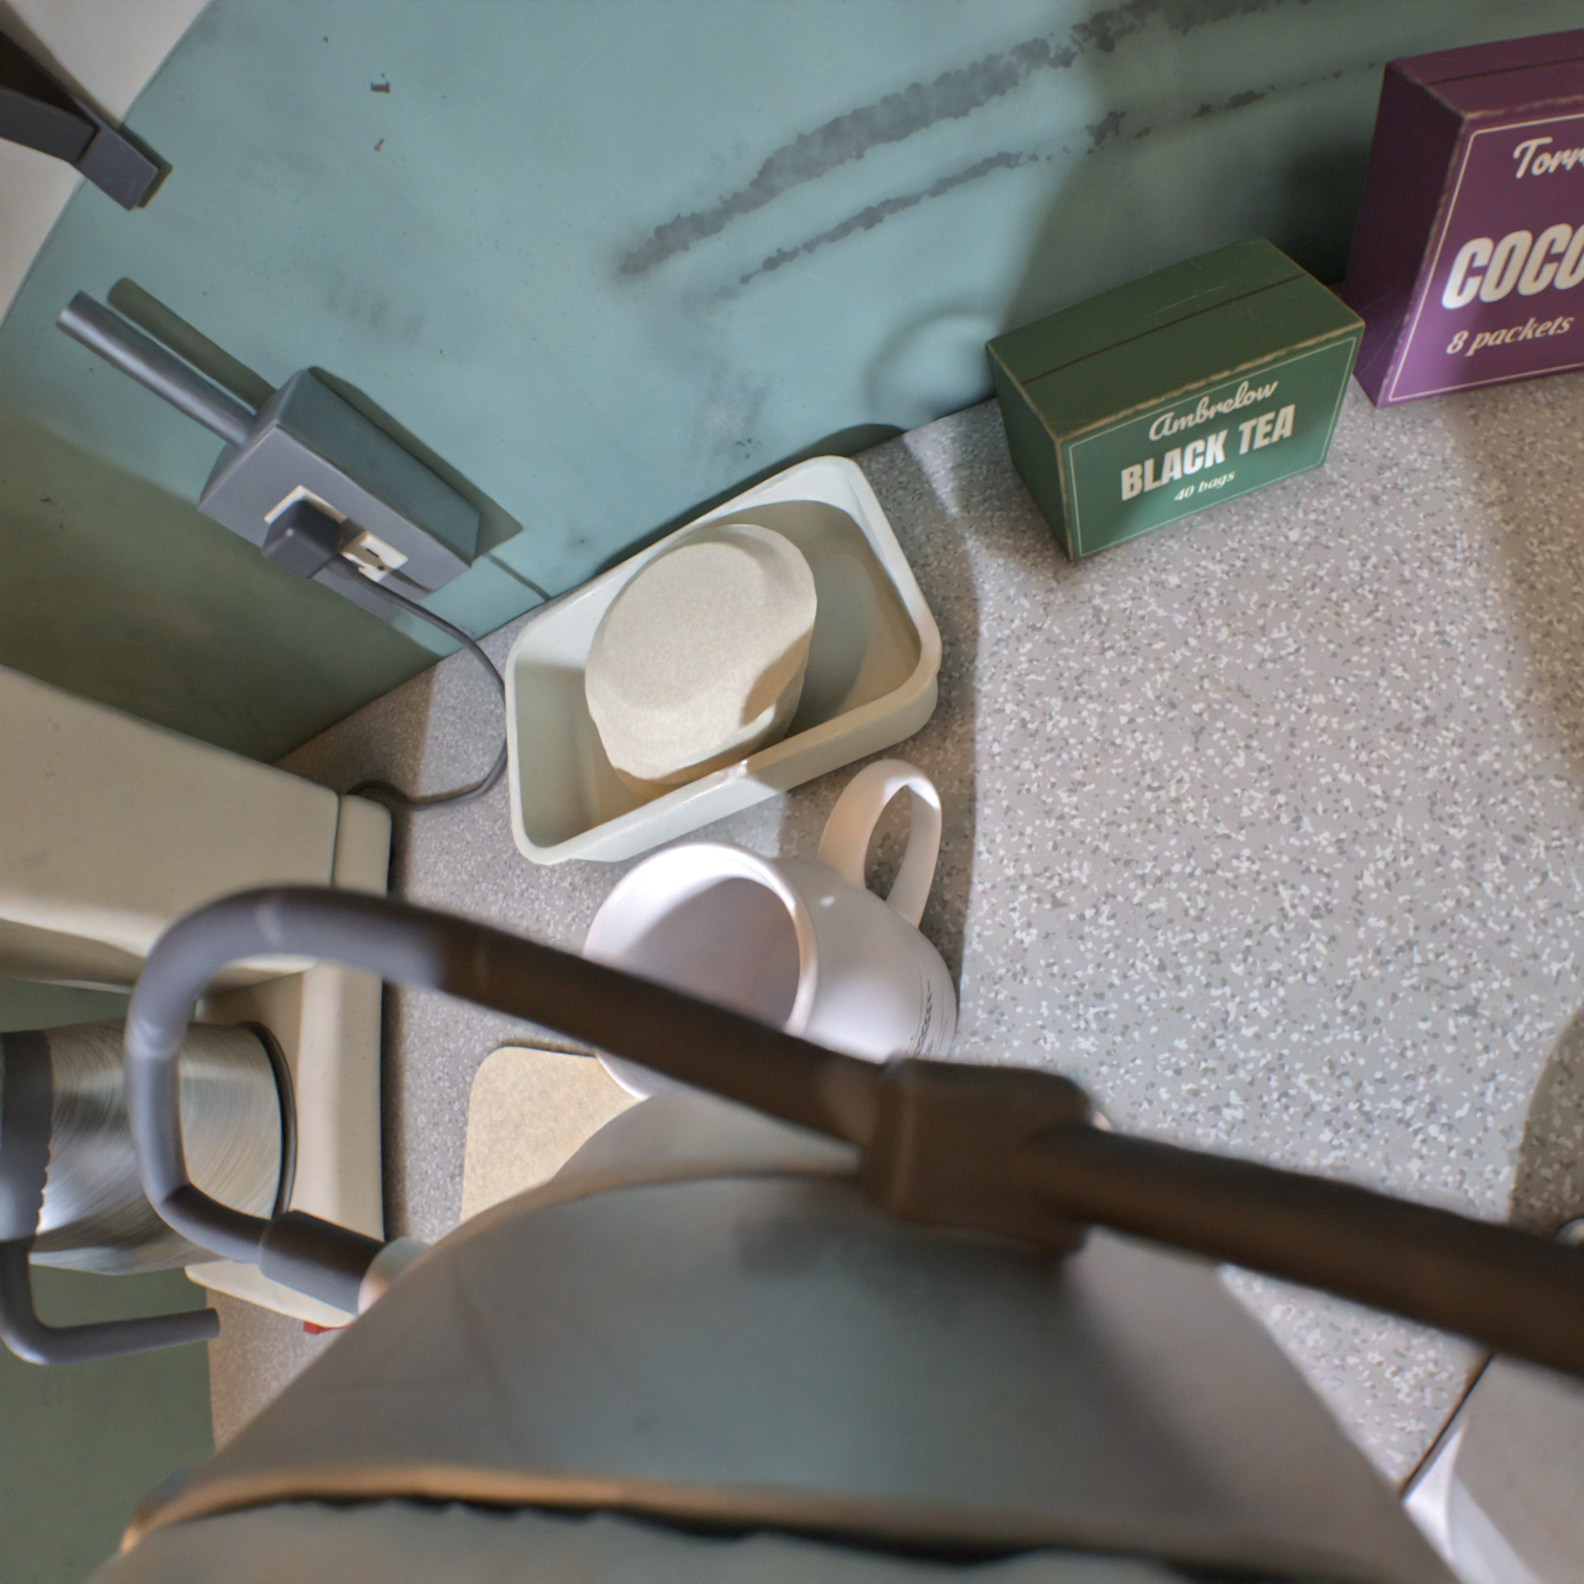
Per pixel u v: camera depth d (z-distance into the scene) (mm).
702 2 160
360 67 156
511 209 214
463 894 376
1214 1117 195
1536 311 174
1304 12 156
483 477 334
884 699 240
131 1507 476
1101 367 215
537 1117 303
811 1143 62
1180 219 239
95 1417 493
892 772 188
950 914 256
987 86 191
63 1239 211
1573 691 175
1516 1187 146
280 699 474
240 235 194
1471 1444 120
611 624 287
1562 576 184
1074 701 260
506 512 359
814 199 229
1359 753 206
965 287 271
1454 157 135
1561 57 111
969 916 252
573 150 199
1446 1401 134
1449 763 191
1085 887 237
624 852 314
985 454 315
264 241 199
